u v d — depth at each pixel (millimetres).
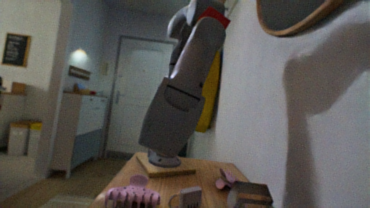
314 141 315
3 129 2502
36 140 2448
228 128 840
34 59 2844
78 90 2098
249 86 647
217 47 334
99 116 2548
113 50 2882
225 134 878
